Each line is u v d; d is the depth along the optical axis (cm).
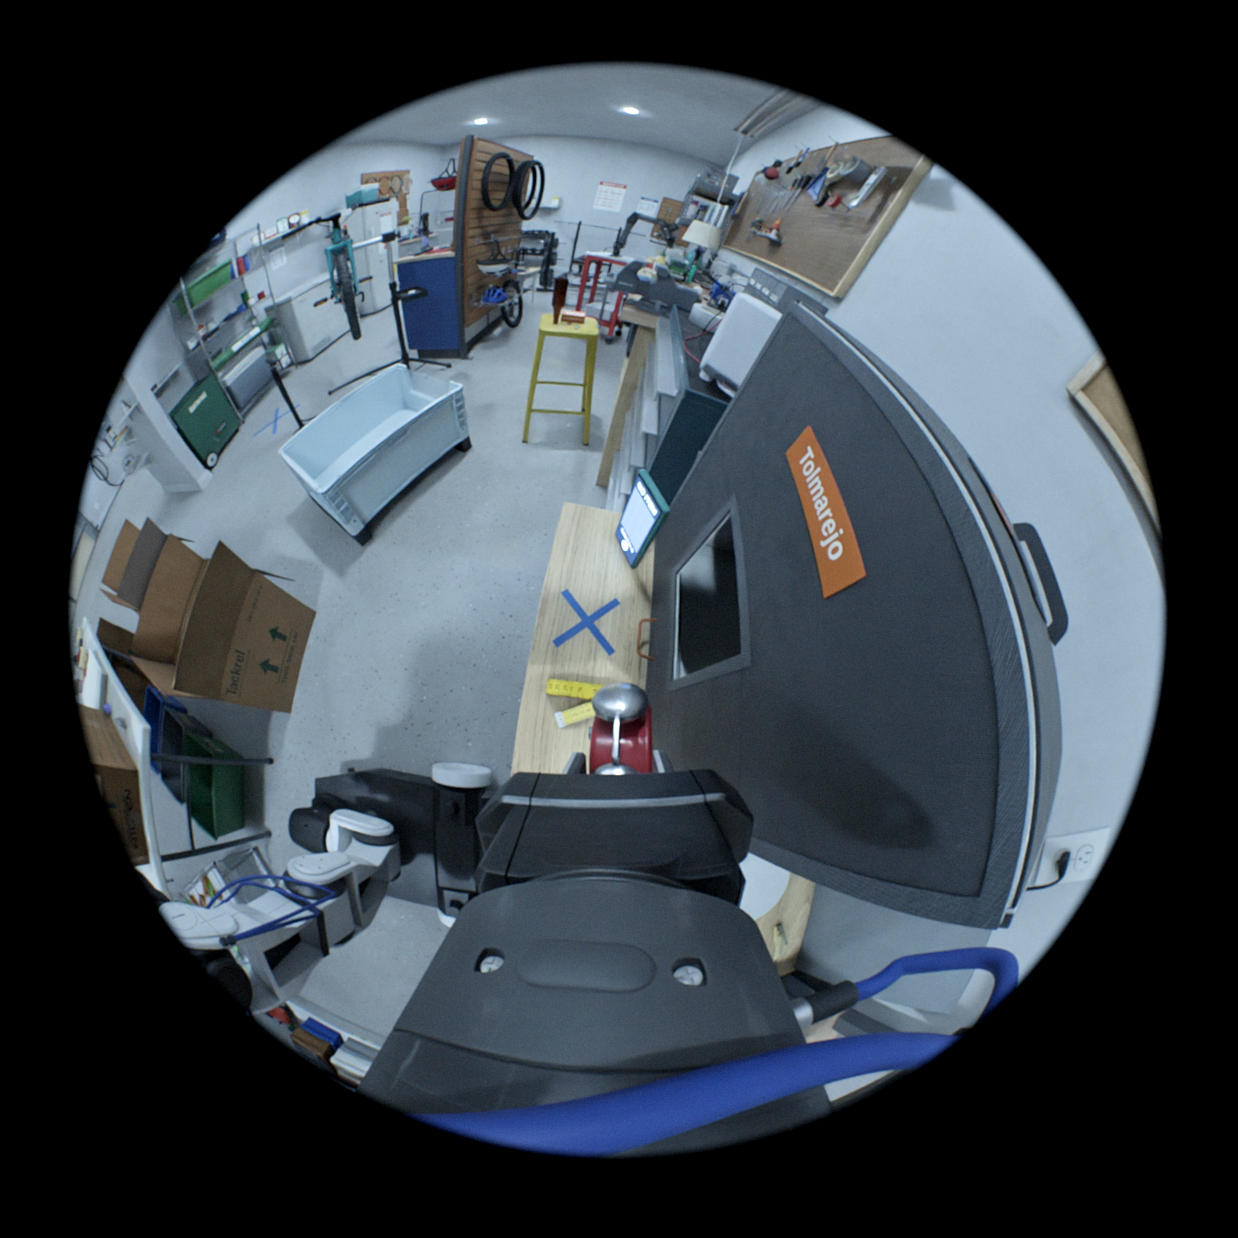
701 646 47.6
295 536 104.2
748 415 25.2
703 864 7.0
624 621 47.0
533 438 156.7
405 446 105.8
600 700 20.0
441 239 234.3
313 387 140.1
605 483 151.1
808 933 31.3
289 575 97.8
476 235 93.6
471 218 77.9
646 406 57.4
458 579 119.4
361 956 46.5
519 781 12.0
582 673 42.8
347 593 104.5
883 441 10.7
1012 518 20.4
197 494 83.2
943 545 7.9
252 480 103.6
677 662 46.0
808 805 12.2
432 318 138.6
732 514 26.7
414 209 135.7
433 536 123.2
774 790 15.0
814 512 16.0
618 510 80.3
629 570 50.4
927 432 8.4
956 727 6.3
